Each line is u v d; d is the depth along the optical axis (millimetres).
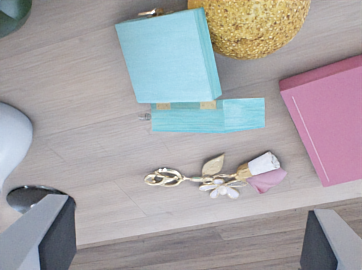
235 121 303
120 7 295
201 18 265
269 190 494
